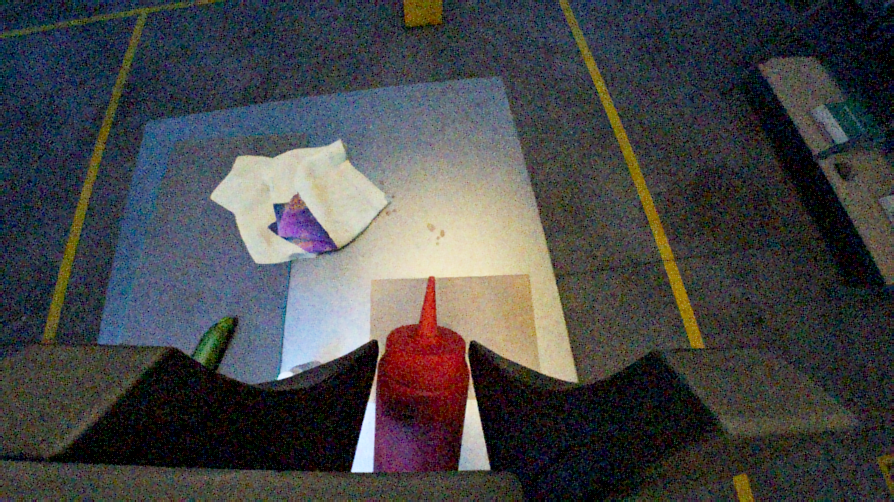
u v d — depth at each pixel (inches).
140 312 16.80
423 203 19.02
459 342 5.18
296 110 21.39
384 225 18.57
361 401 4.09
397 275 17.62
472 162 19.95
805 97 54.58
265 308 16.91
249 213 17.73
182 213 18.77
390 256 17.97
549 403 2.15
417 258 17.93
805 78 56.20
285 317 16.87
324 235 16.83
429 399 4.33
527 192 19.27
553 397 2.09
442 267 17.76
